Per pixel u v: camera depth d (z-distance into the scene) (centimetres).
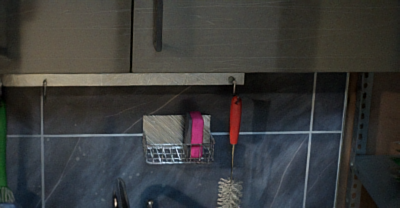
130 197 234.3
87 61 187.5
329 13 191.4
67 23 184.5
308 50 193.2
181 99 228.1
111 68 188.6
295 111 233.2
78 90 223.8
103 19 185.3
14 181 228.7
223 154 234.1
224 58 191.3
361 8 192.0
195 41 189.3
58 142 227.2
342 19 192.2
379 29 194.0
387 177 226.3
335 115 235.1
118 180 216.8
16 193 229.8
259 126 233.1
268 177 237.8
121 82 221.1
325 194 241.6
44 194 230.9
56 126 225.8
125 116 227.5
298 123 234.3
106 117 226.9
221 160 234.5
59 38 185.3
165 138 230.2
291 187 239.6
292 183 239.2
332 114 234.9
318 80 231.5
